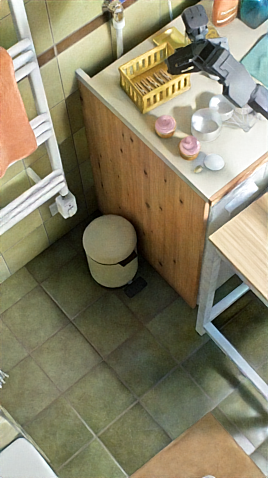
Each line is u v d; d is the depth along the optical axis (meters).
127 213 2.637
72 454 2.523
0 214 2.229
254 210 1.982
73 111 2.298
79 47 2.078
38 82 1.896
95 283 2.804
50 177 2.279
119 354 2.673
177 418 2.559
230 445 2.498
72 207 2.525
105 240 2.552
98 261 2.551
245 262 1.915
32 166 2.364
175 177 2.022
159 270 2.773
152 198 2.300
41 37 1.930
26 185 2.425
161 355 2.664
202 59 1.511
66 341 2.706
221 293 2.759
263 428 2.529
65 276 2.824
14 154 2.020
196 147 1.942
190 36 1.533
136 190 2.381
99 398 2.605
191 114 2.046
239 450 2.489
